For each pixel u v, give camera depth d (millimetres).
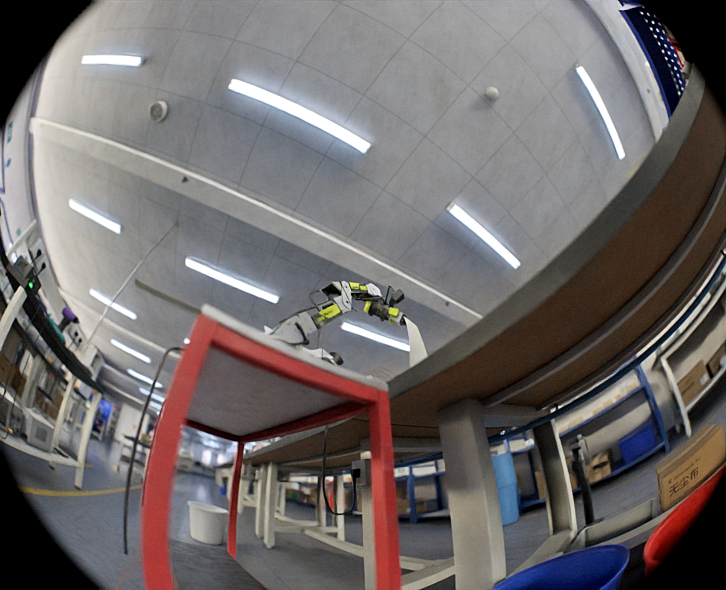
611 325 319
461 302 3155
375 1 887
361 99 1498
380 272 2666
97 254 2189
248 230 2278
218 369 383
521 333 329
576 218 2183
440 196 2108
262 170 1859
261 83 1322
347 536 1676
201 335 256
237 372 388
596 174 1745
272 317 3250
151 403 7467
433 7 898
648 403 1050
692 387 530
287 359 335
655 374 1121
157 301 2956
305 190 2033
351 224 2306
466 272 2780
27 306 270
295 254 2527
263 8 831
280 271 2681
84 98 687
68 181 1274
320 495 1809
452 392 474
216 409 573
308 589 494
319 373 362
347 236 2400
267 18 911
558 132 1527
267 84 1336
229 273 2661
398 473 3600
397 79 1381
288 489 5733
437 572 423
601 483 1011
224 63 1125
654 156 130
